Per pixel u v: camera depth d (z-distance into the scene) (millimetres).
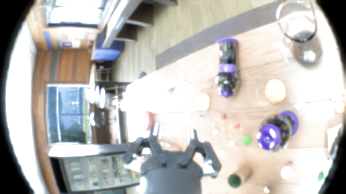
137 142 224
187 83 903
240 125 620
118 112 4101
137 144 220
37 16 1983
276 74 485
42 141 3504
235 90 643
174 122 1001
